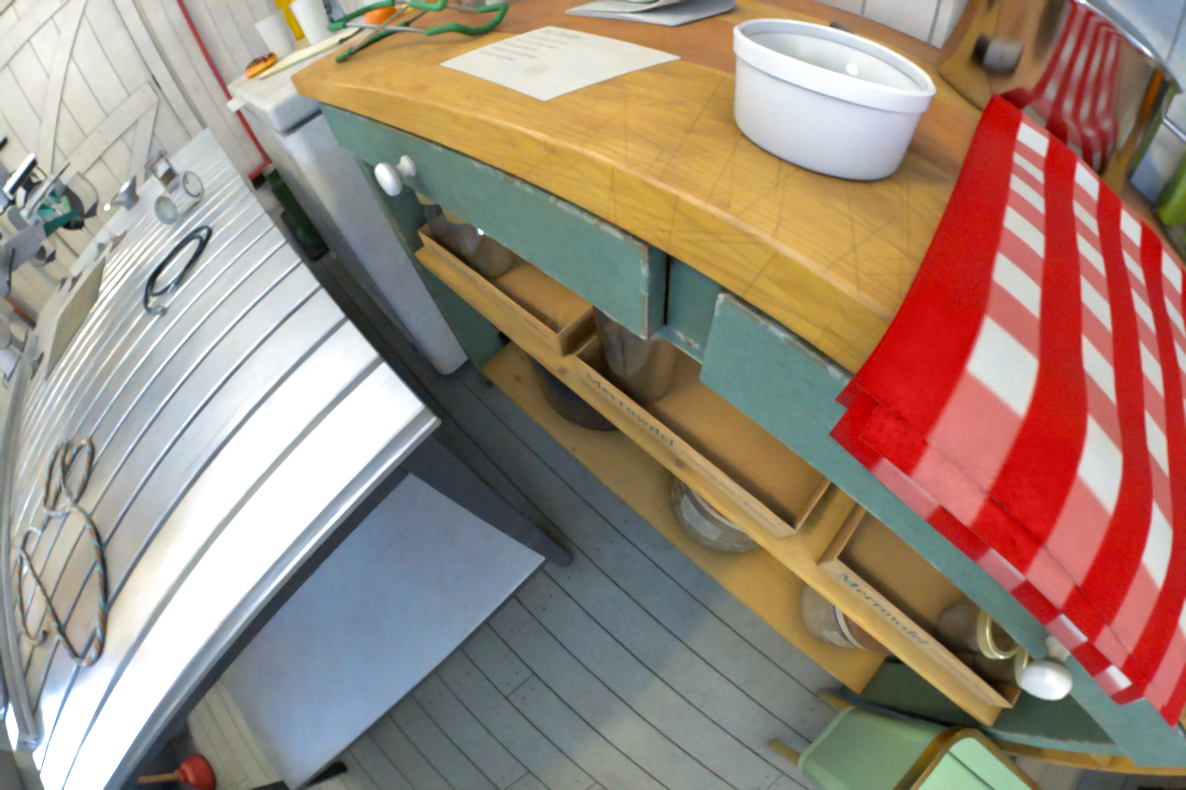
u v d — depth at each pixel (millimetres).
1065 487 67
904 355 94
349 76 293
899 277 116
